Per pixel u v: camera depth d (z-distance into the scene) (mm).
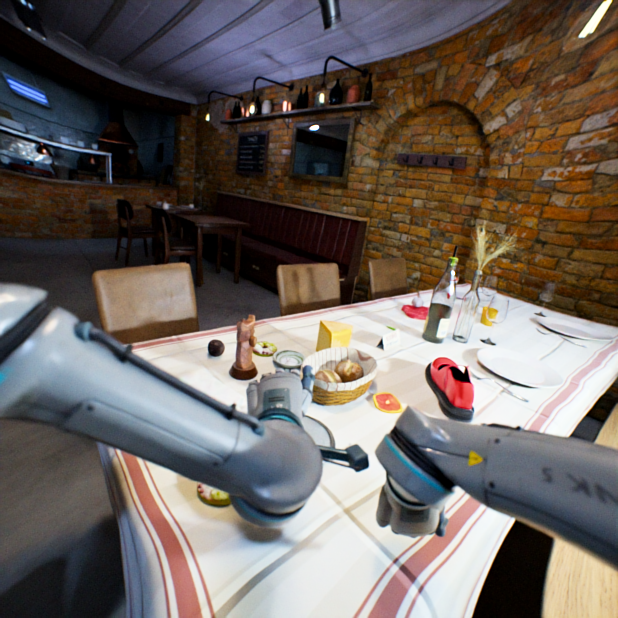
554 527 216
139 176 7791
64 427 210
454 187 2977
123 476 551
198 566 436
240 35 3484
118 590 1073
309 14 2918
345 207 3833
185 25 3472
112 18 3876
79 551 1159
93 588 1083
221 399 771
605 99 2176
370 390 909
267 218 4723
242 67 4375
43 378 185
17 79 7701
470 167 2847
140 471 562
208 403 259
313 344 1133
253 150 4972
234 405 272
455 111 2865
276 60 3959
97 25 4224
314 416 776
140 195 6236
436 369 960
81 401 199
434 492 278
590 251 2227
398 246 3503
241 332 843
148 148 8693
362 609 418
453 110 2878
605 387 1408
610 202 2161
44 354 184
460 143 2883
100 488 1351
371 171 3530
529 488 221
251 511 287
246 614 401
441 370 931
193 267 4824
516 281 2587
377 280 2274
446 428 288
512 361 1177
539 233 2423
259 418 375
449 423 293
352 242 3603
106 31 4198
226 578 429
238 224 3999
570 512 208
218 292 3914
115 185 5860
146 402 223
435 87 2854
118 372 216
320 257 3984
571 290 2322
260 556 459
